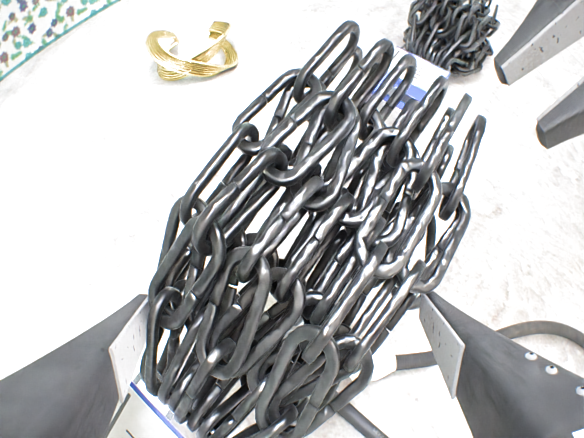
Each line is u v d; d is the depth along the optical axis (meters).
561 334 0.225
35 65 0.390
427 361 0.216
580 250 0.265
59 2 0.393
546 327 0.226
